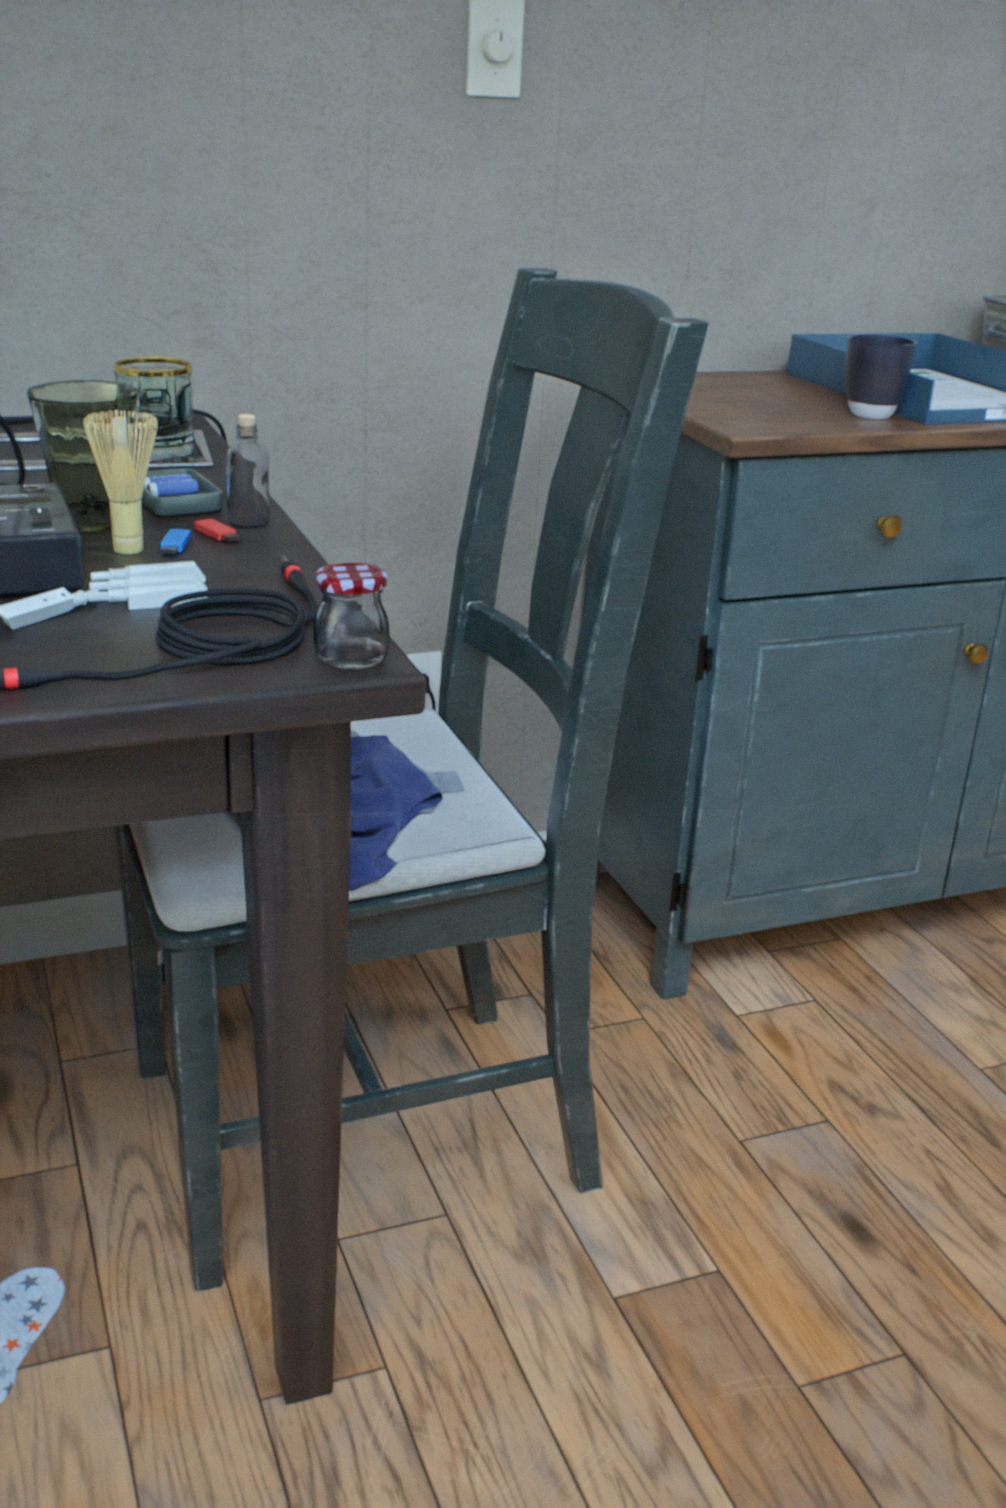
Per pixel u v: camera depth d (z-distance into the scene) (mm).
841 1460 1358
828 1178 1714
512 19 1762
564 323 1524
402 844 1436
